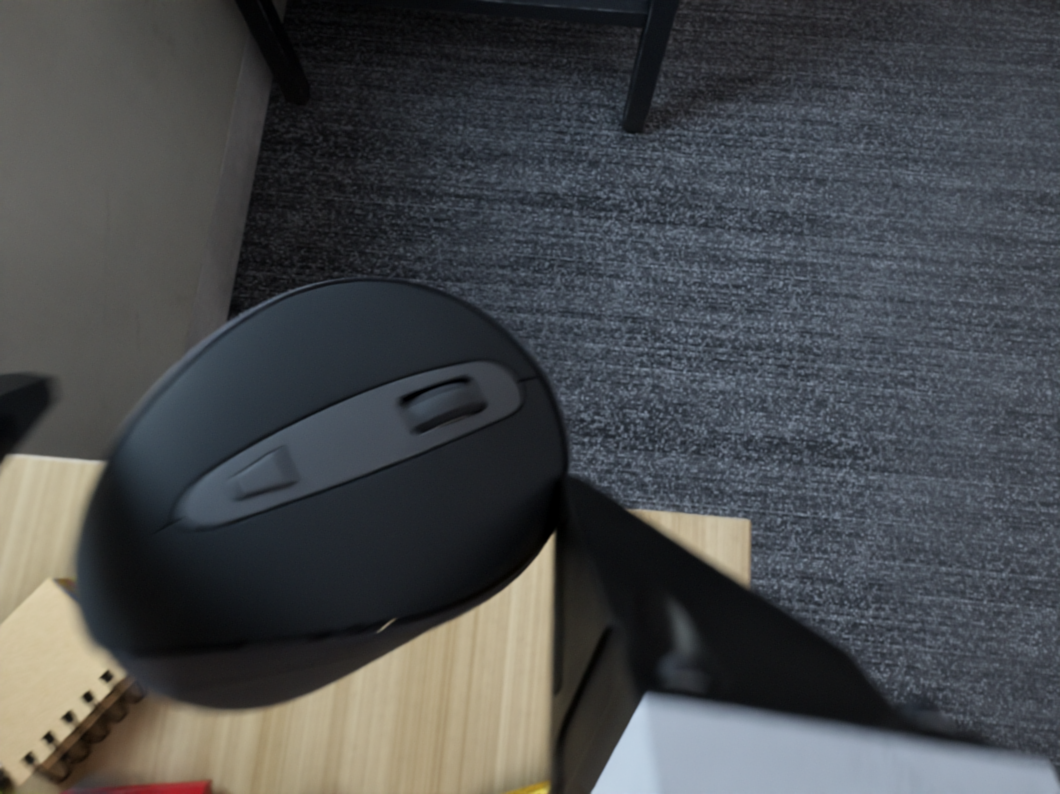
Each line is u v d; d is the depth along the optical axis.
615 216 1.304
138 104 0.961
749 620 0.091
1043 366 1.243
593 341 1.250
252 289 1.269
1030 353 1.248
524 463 0.126
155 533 0.107
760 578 1.160
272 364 0.116
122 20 0.913
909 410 1.225
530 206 1.308
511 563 0.120
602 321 1.258
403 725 0.403
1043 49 1.385
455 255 1.285
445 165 1.326
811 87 1.366
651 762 0.062
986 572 1.165
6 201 0.746
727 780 0.062
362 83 1.363
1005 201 1.313
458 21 1.395
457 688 0.408
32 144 0.776
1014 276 1.280
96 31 0.865
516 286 1.272
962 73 1.373
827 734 0.069
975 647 1.138
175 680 0.116
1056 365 1.244
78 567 0.120
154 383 1.058
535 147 1.335
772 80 1.369
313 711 0.405
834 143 1.339
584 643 0.091
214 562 0.105
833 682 0.081
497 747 0.401
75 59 0.832
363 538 0.109
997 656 1.136
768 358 1.244
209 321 1.205
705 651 0.081
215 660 0.108
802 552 1.170
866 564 1.166
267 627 0.105
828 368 1.241
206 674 0.112
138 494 0.109
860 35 1.392
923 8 1.406
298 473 0.109
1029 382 1.237
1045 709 1.119
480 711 0.405
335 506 0.109
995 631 1.144
